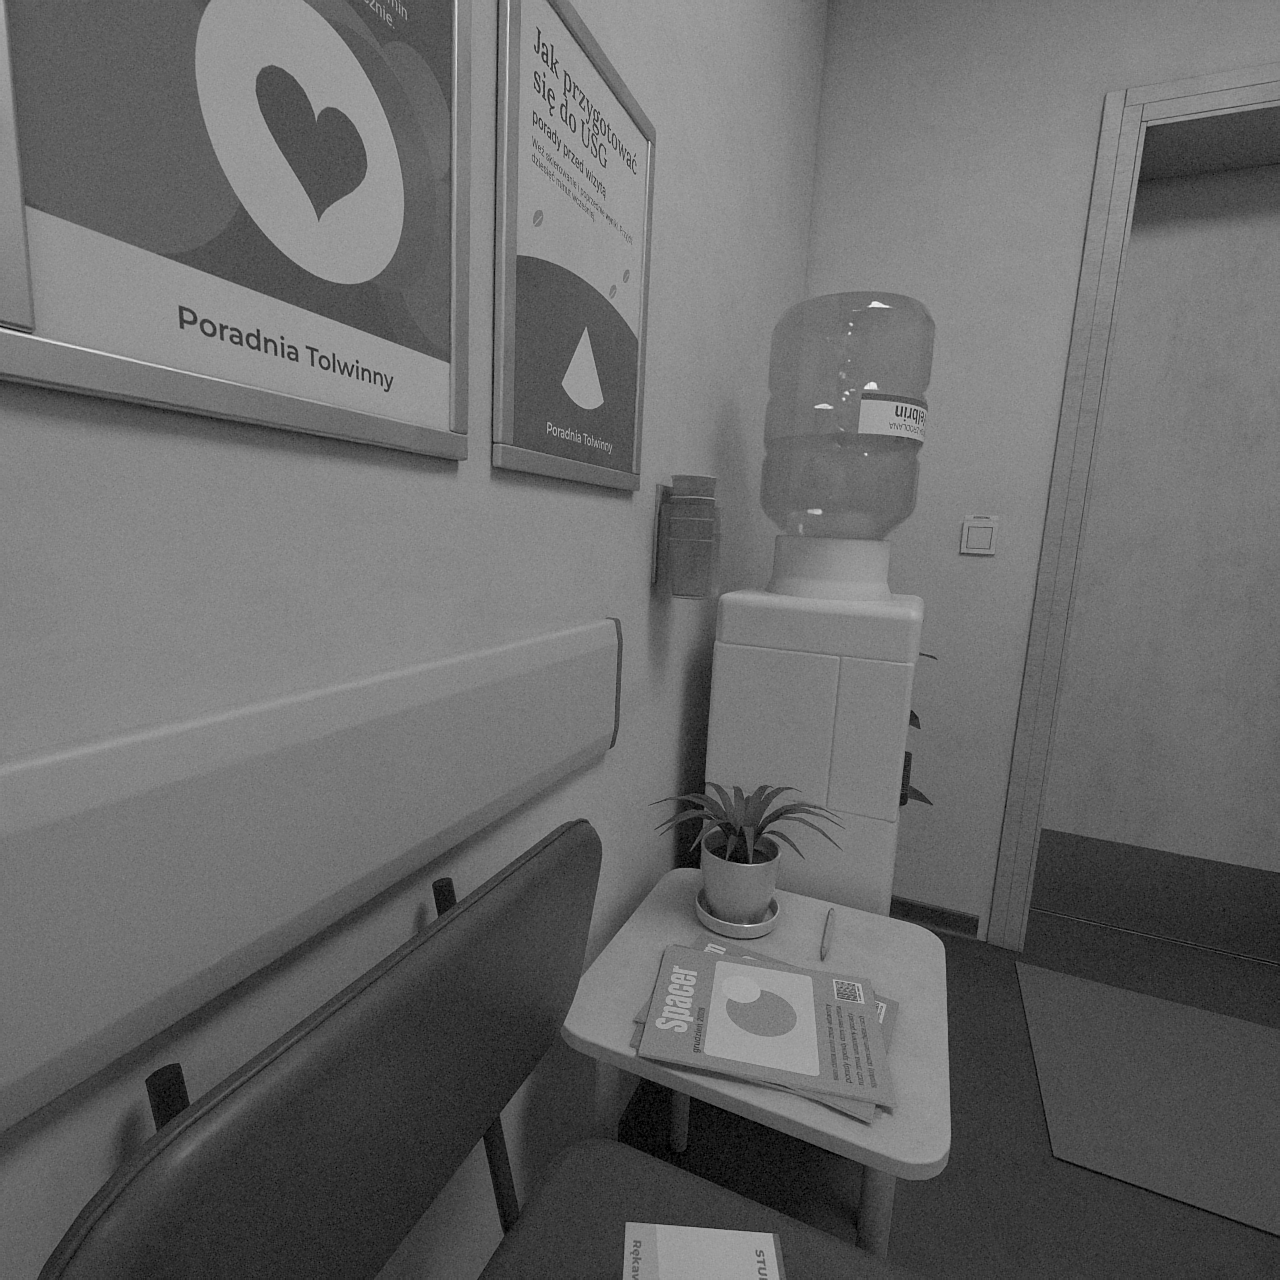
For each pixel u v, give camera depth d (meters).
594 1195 0.633
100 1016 0.348
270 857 0.432
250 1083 0.314
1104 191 1.540
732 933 0.969
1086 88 1.540
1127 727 1.880
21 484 0.312
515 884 0.504
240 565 0.415
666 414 1.020
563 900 0.572
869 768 1.079
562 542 0.774
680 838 1.314
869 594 1.123
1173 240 1.710
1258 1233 1.088
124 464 0.351
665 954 0.909
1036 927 1.937
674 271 0.990
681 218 0.993
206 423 0.387
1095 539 1.855
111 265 0.330
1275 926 1.800
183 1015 0.394
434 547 0.576
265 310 0.405
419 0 0.489
